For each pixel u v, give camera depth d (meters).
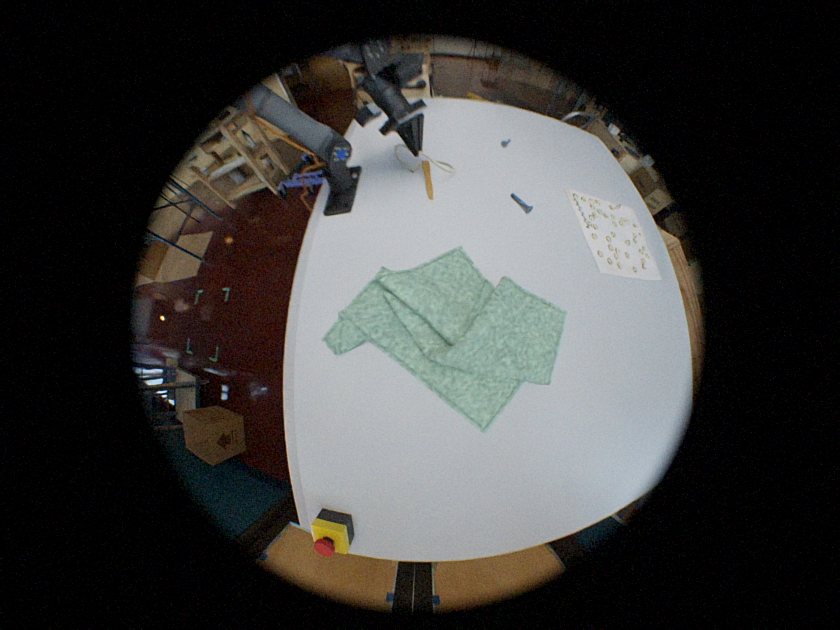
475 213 0.367
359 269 0.348
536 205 0.372
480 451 0.279
